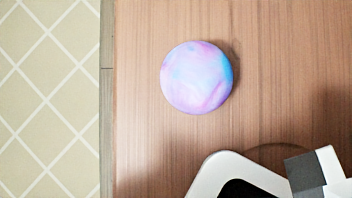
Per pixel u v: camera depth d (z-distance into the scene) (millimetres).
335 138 215
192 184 206
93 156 1130
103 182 1129
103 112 1139
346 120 216
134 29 220
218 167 203
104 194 1128
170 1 220
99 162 1130
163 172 216
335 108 216
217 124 217
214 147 216
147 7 220
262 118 216
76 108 1138
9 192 1128
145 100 218
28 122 1138
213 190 203
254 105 217
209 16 220
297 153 215
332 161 102
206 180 203
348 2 219
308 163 106
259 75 218
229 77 190
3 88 1144
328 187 95
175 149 216
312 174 101
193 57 184
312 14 219
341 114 216
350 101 216
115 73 219
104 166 1132
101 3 1152
